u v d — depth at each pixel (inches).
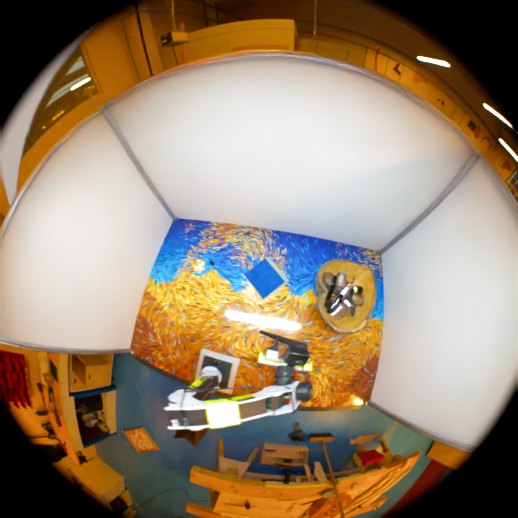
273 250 35.16
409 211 19.90
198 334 28.98
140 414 41.34
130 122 13.90
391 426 32.70
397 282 25.80
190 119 15.03
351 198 22.81
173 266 34.74
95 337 18.09
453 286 11.47
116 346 23.20
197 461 32.49
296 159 19.27
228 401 11.21
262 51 6.21
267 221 34.64
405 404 12.06
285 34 22.42
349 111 10.78
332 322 24.18
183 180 26.62
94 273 18.63
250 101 12.51
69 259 13.38
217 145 19.07
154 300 31.78
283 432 40.59
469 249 8.85
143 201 27.57
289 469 22.09
